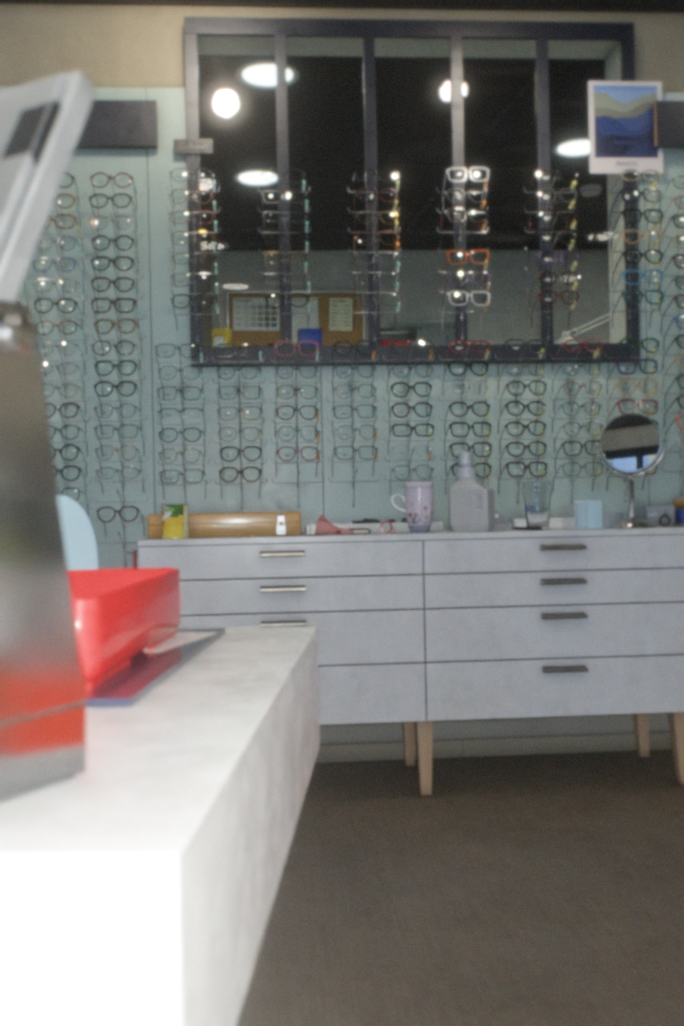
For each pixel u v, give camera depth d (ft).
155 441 10.755
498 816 9.021
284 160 10.753
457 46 10.876
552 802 9.405
